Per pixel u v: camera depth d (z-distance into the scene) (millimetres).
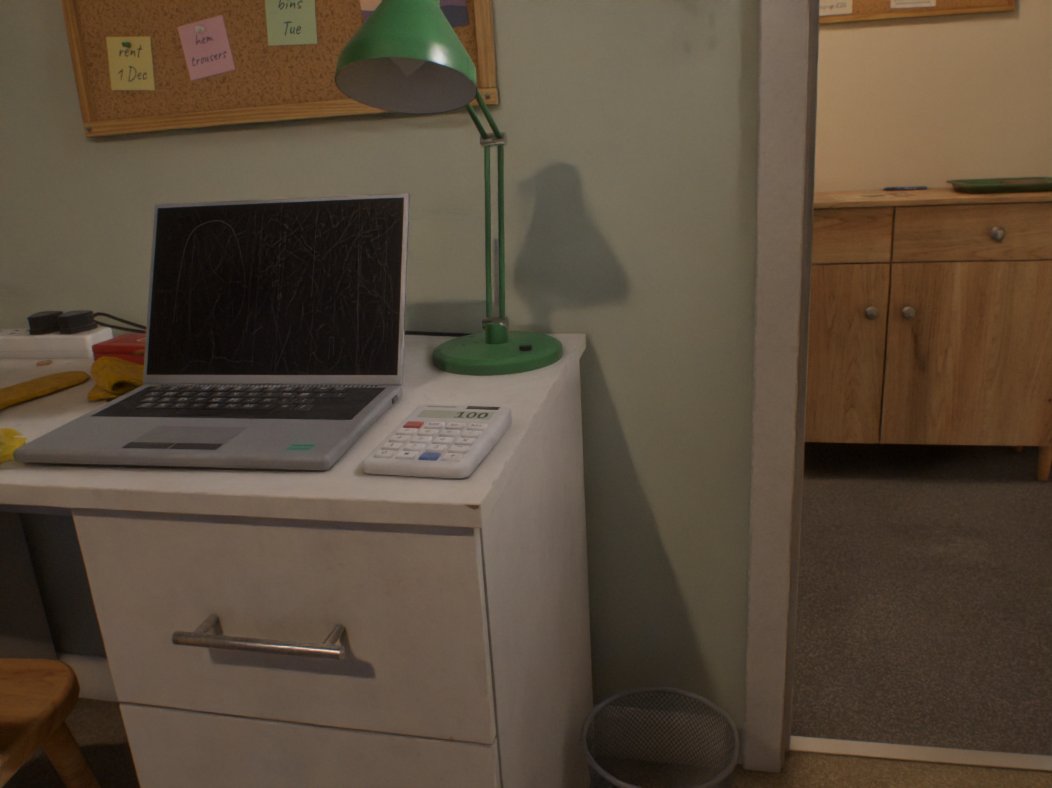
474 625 726
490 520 741
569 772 1166
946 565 1952
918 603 1809
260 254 1001
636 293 1194
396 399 929
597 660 1390
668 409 1234
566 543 1125
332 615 756
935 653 1637
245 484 741
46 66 1288
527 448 839
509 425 837
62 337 1252
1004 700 1490
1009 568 1919
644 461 1267
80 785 988
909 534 2108
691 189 1135
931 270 2213
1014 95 2345
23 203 1370
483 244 1221
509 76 1143
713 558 1289
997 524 2126
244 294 1000
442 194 1212
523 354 1043
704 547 1287
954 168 2435
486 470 739
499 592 774
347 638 760
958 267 2196
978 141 2400
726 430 1225
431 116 1182
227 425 848
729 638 1324
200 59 1220
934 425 2331
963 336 2244
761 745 1353
